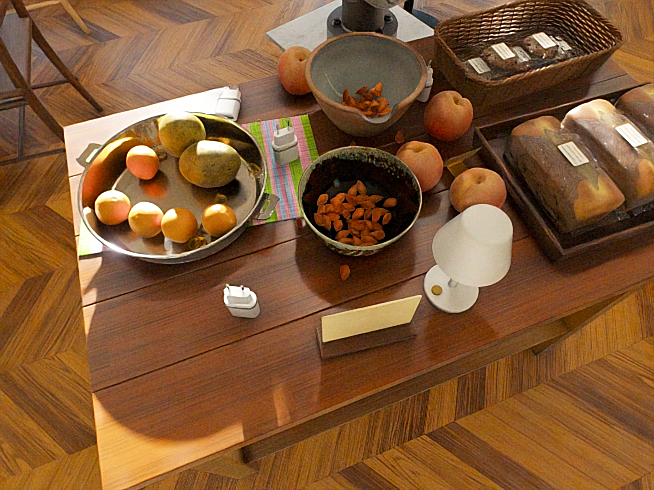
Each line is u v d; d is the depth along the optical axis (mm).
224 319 602
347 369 568
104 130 782
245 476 1145
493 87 759
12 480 1155
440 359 574
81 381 1284
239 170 727
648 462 1177
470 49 891
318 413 551
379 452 1189
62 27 2141
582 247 617
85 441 1203
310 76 700
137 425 533
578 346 1337
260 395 551
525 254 654
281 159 723
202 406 545
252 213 624
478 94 779
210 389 555
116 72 1974
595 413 1240
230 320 601
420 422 1228
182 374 564
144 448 520
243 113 803
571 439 1205
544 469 1168
